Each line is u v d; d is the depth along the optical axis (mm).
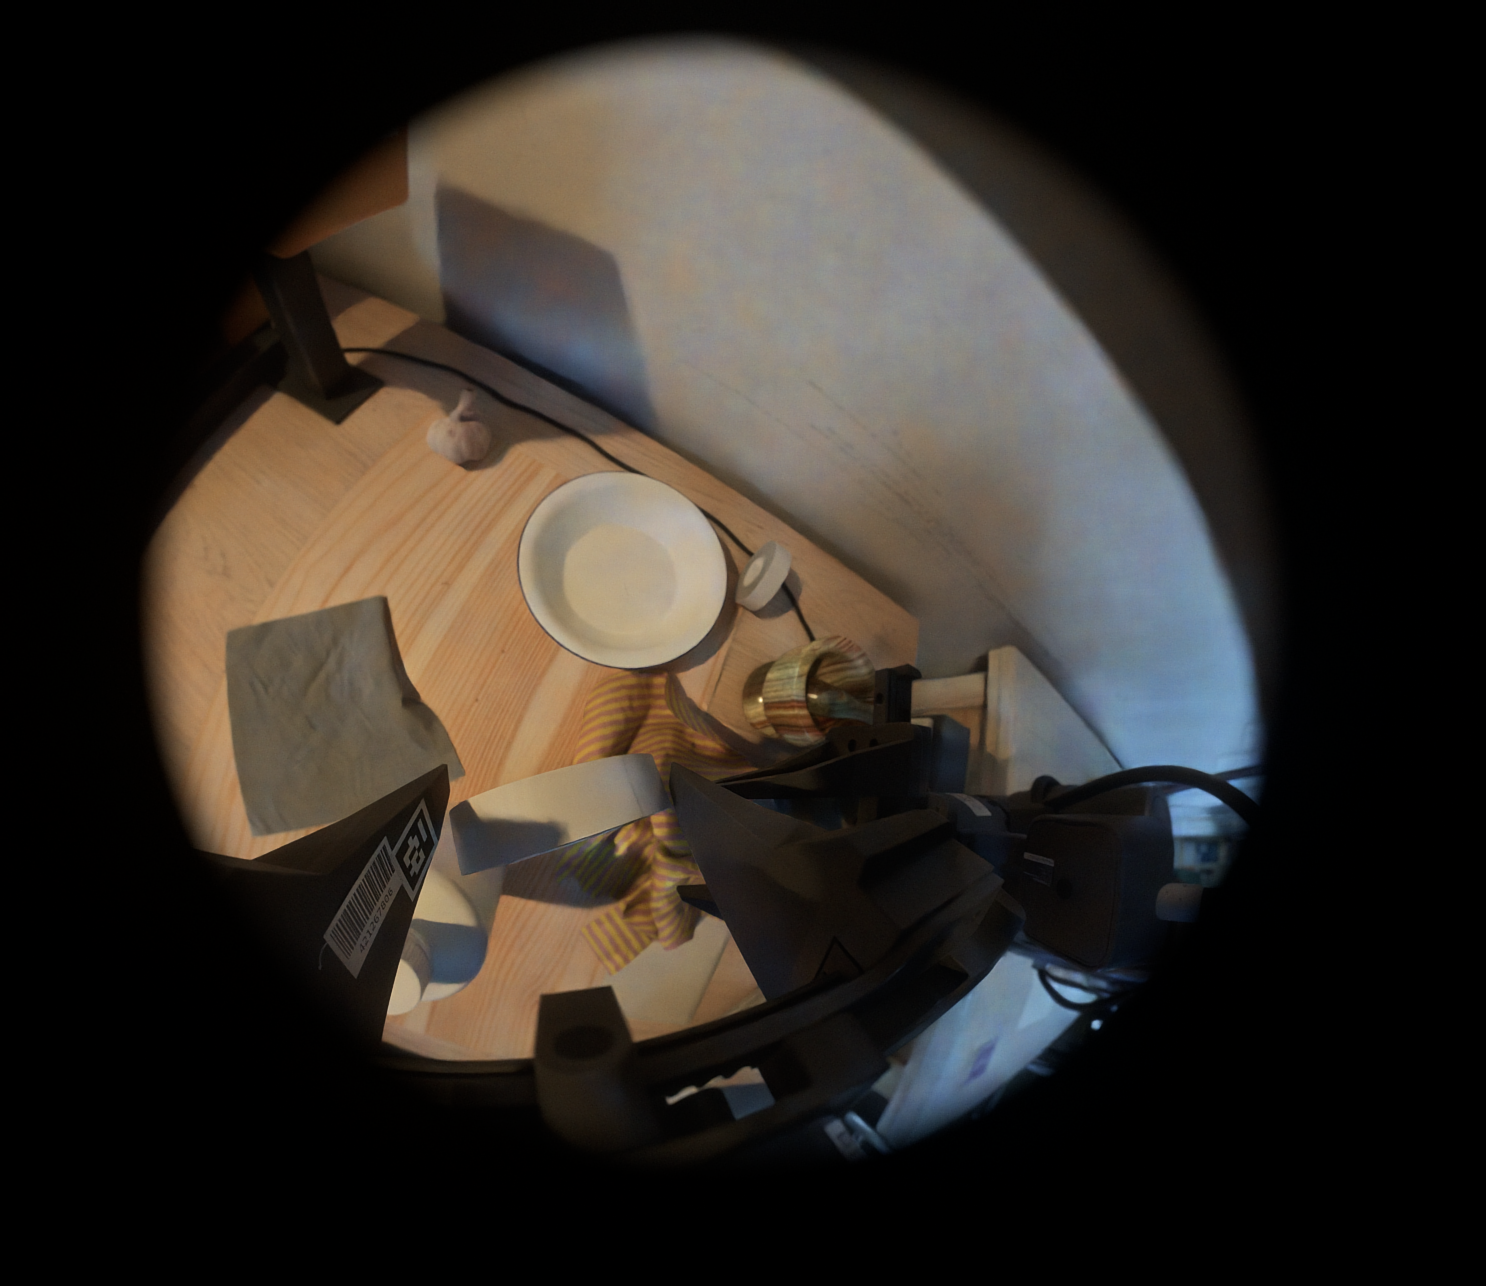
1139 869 52
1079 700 593
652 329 303
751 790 118
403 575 243
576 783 84
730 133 142
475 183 185
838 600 452
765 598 329
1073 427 228
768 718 304
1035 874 86
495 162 169
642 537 347
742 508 424
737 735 340
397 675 217
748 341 289
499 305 307
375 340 270
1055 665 529
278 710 170
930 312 212
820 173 154
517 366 343
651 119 139
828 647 291
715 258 229
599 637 290
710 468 451
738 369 317
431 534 261
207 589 155
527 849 71
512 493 303
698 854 93
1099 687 525
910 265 189
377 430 257
